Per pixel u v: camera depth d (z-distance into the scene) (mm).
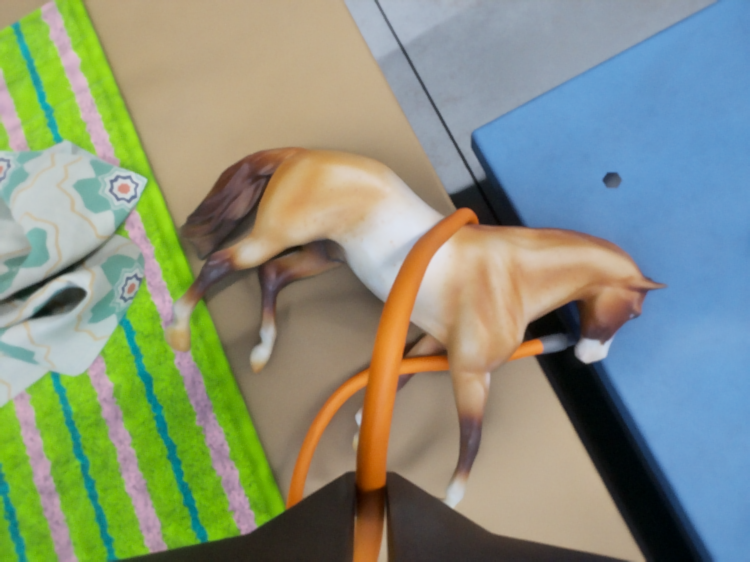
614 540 226
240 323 273
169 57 305
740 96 244
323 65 286
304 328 266
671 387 231
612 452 596
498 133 262
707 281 235
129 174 288
